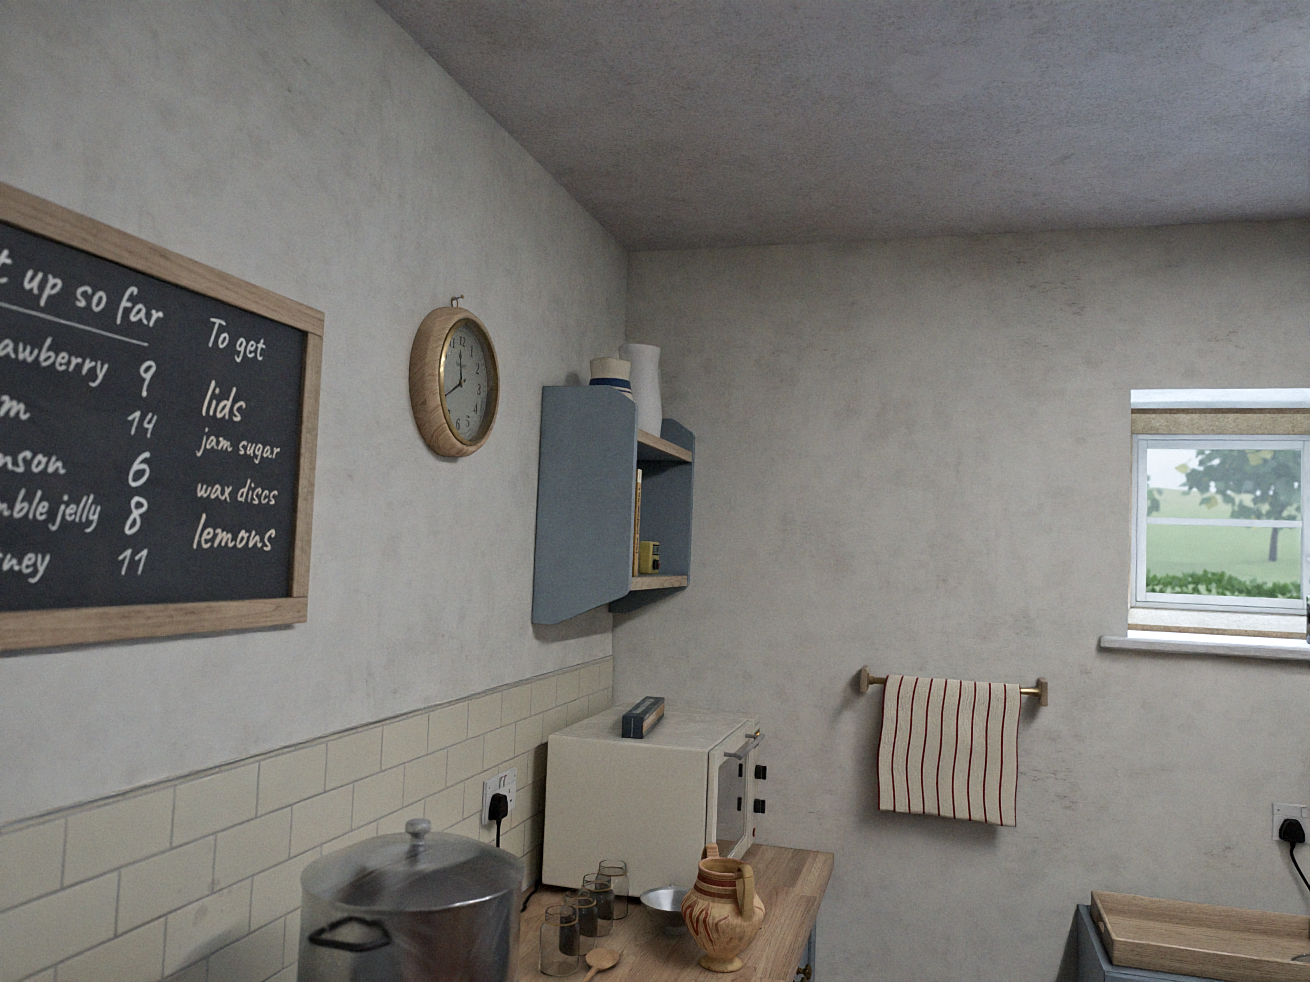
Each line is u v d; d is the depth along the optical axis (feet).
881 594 8.294
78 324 3.331
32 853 3.219
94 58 3.415
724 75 5.689
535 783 7.227
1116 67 5.423
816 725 8.375
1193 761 7.570
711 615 8.687
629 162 7.017
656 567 8.350
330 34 4.700
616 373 7.484
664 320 8.980
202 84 3.908
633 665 8.856
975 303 8.231
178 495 3.783
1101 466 7.882
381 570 5.234
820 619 8.422
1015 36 5.147
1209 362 7.713
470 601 6.229
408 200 5.409
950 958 7.964
